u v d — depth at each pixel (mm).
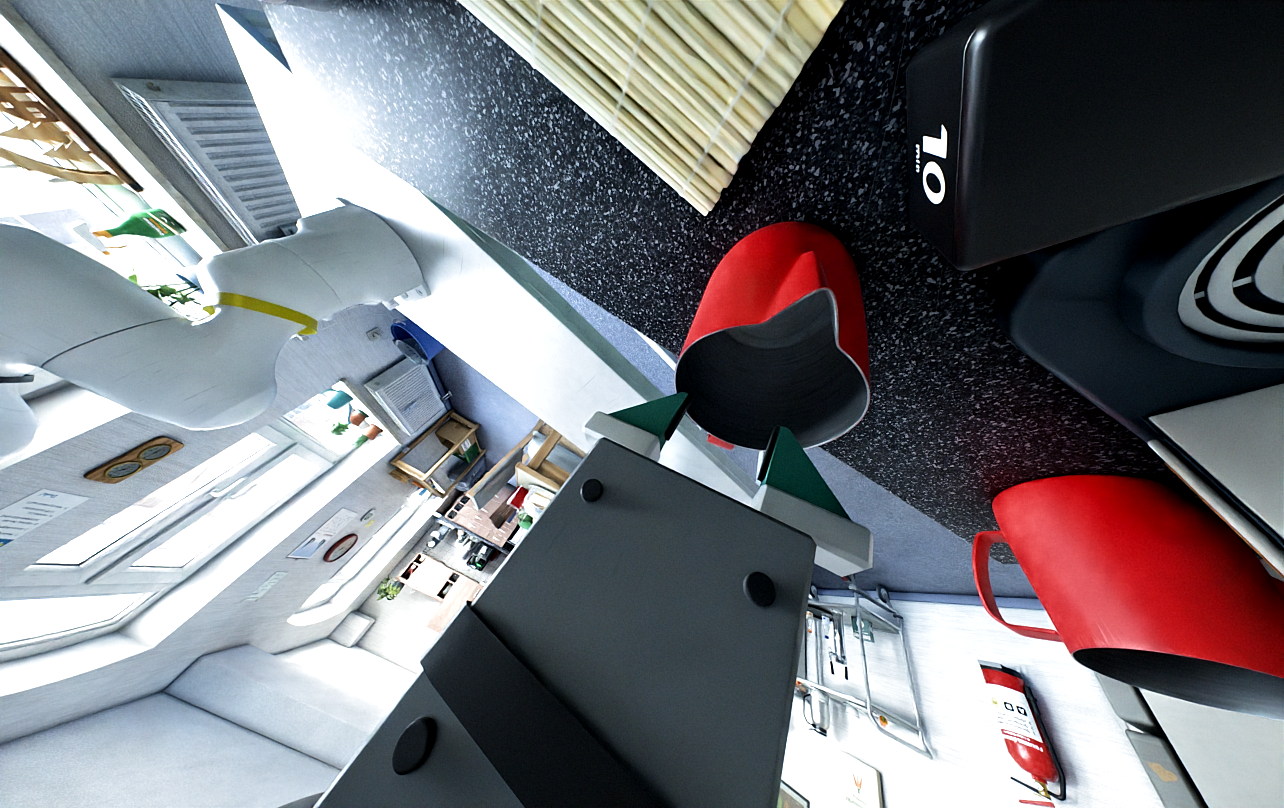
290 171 473
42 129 798
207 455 1410
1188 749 197
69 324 273
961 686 1740
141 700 1761
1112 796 1219
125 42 760
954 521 268
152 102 775
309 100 211
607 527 66
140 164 853
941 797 1595
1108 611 155
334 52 180
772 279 111
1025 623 1654
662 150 144
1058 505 188
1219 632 132
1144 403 133
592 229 199
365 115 202
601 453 80
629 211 181
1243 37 55
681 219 173
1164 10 56
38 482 1009
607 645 52
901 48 104
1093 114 66
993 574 1653
